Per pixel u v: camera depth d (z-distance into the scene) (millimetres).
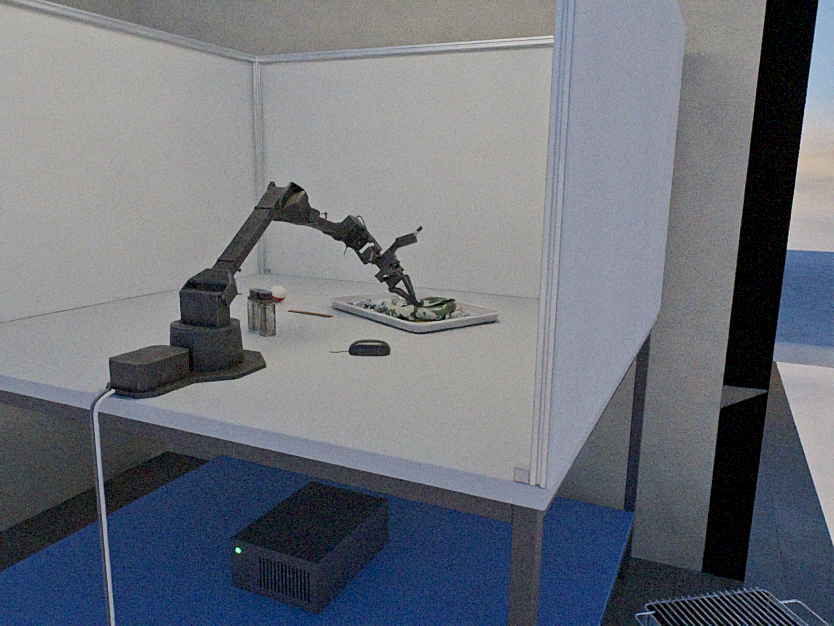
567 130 700
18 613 1466
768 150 1796
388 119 2114
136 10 2521
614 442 2105
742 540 2004
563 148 704
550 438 768
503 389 1143
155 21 2514
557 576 1640
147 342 1412
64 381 1142
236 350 1223
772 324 1867
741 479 1974
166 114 1952
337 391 1116
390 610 1500
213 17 2410
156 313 1702
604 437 2115
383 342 1344
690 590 1976
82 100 1700
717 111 1827
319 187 2263
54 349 1344
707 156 1857
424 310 1620
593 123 789
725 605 1290
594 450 2135
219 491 2044
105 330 1511
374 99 2122
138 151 1874
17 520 2276
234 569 1561
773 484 2680
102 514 1059
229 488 2065
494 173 2002
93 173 1751
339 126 2190
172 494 2019
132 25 1790
